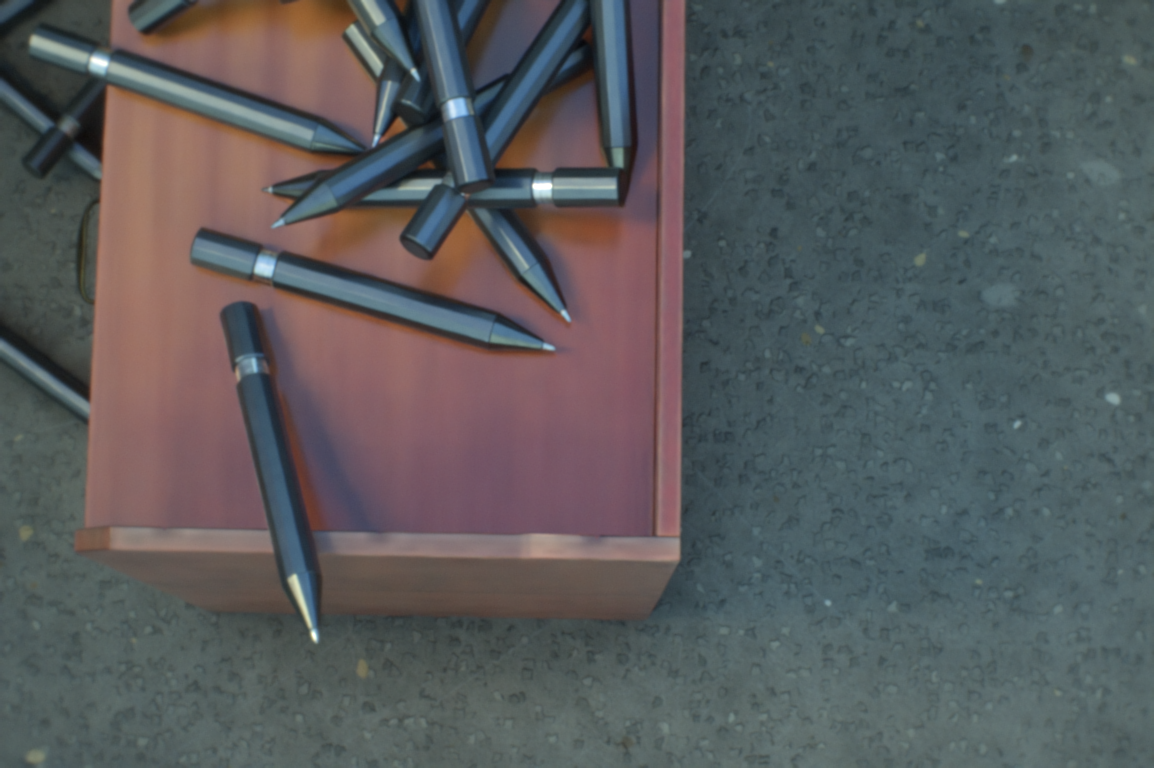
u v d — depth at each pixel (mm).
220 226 834
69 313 1124
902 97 1144
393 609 1058
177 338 827
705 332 1124
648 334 829
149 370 825
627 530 818
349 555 788
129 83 830
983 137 1141
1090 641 1102
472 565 818
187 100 828
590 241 834
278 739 1092
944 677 1099
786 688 1098
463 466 821
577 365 827
